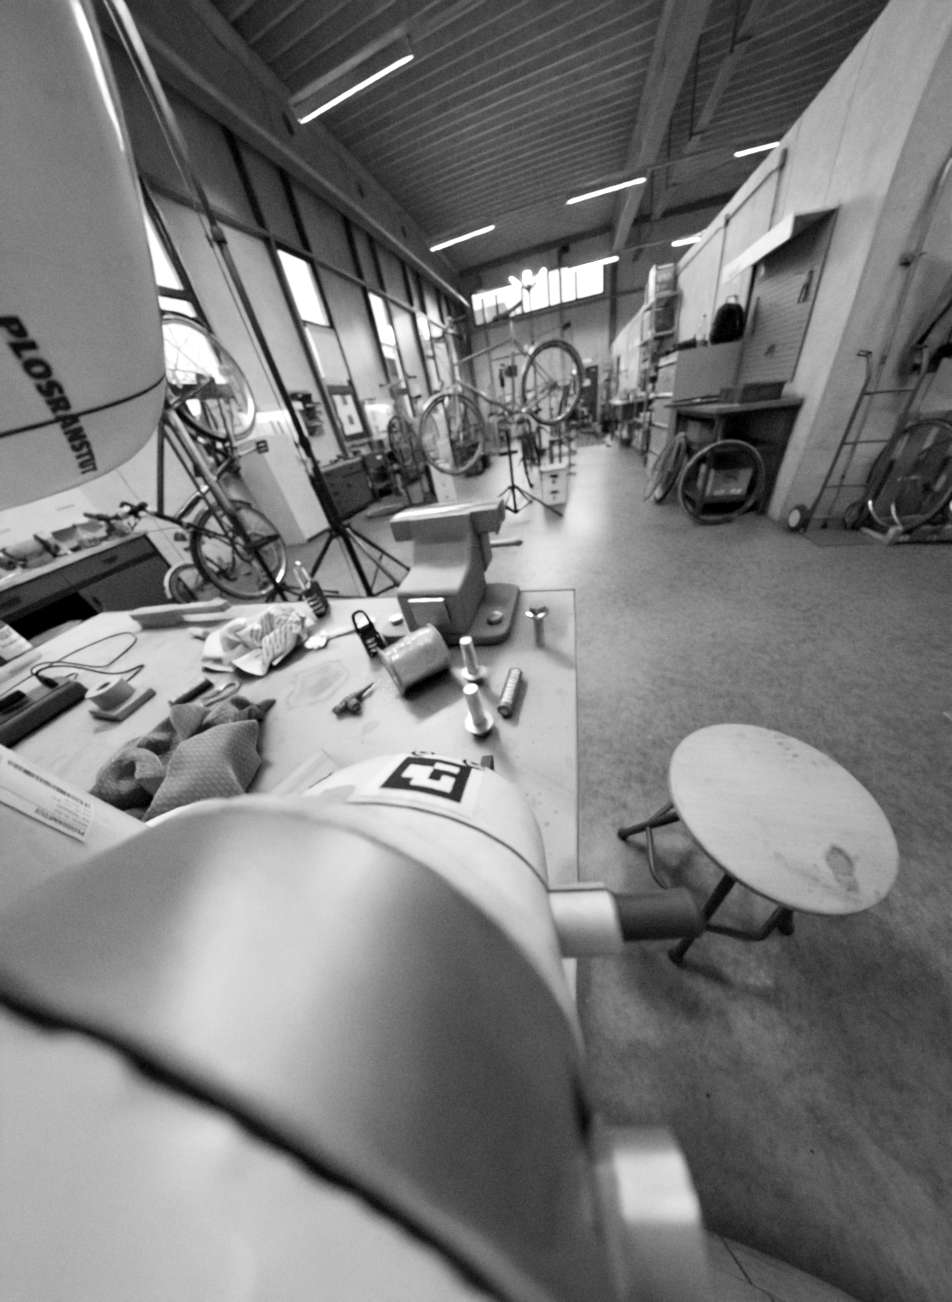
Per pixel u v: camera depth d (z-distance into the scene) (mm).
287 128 4109
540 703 269
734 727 611
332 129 4582
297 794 222
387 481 6570
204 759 225
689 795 528
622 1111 521
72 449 62
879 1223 381
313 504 4600
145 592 2673
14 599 1920
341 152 4996
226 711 283
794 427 2144
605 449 6736
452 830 53
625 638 1601
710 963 656
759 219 2301
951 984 537
